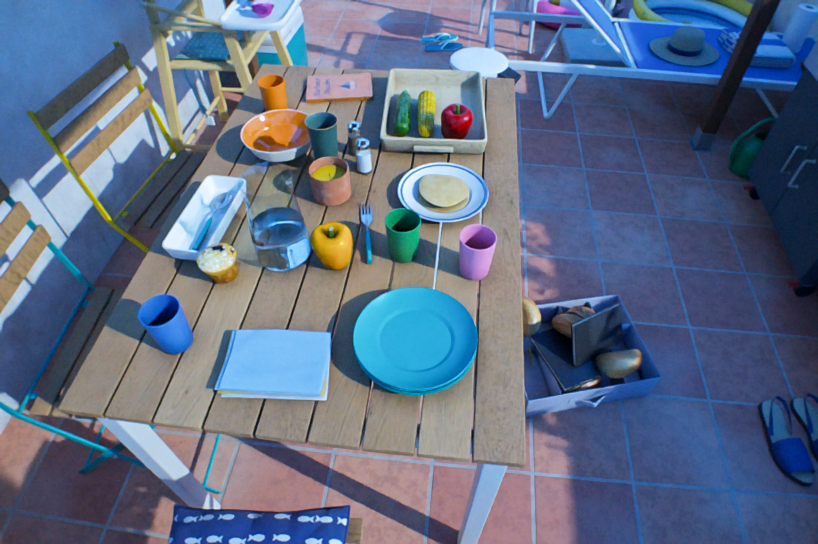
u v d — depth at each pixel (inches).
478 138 54.05
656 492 59.32
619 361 62.86
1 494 57.98
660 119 109.89
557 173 97.27
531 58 126.56
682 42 100.40
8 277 44.96
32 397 47.16
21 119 62.12
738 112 112.51
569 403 64.41
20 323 64.96
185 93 100.49
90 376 35.80
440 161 51.90
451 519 57.40
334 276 42.02
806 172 74.57
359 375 36.19
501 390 35.53
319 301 40.36
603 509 58.11
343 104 58.60
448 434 33.44
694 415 65.64
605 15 108.50
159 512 57.32
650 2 137.24
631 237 86.48
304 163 51.67
